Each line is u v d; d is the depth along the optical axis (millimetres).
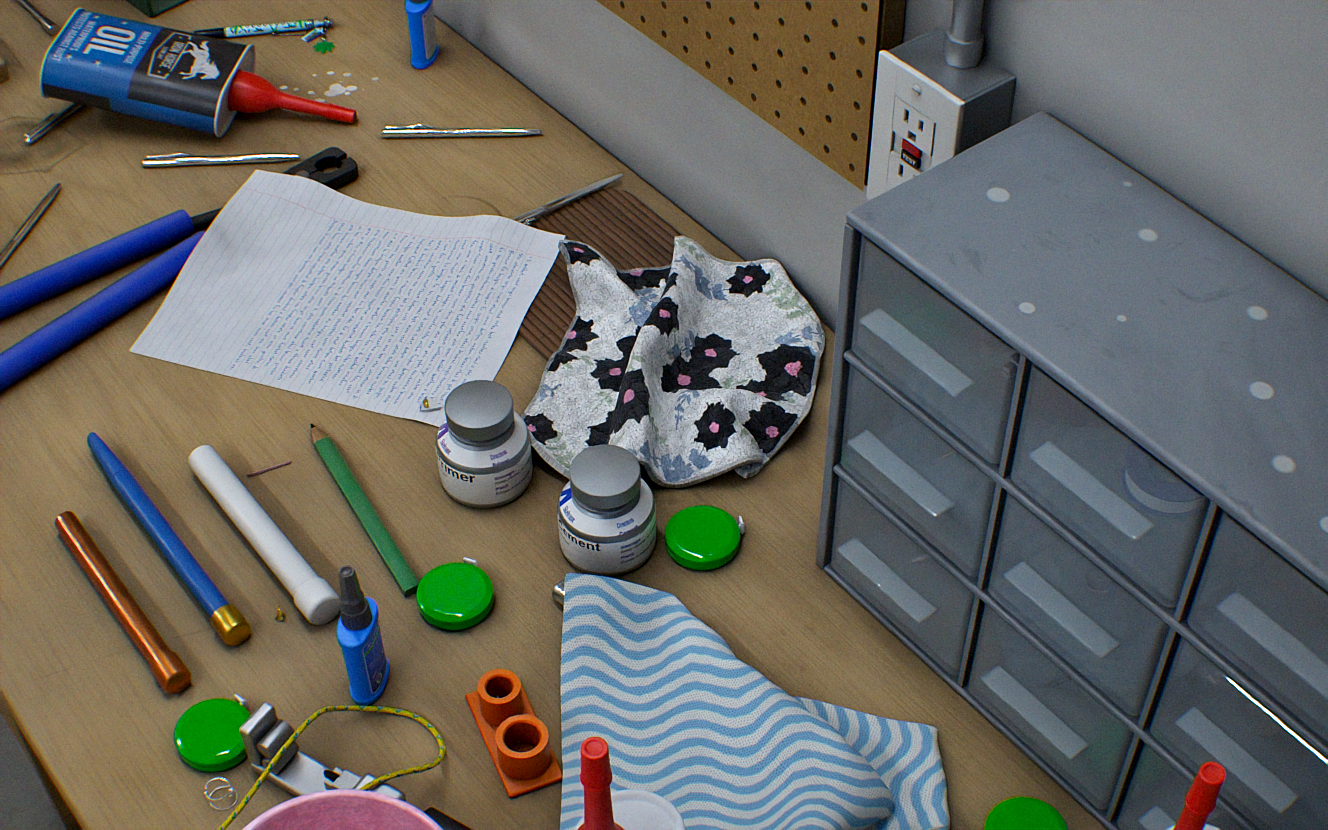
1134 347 910
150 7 1659
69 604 1171
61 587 1182
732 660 1121
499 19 1569
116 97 1497
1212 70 936
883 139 1119
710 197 1420
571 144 1520
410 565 1198
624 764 1085
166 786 1072
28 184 1490
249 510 1201
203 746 1079
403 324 1362
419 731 1104
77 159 1513
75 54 1498
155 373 1327
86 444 1275
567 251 1351
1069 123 1048
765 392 1304
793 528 1221
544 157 1508
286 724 1061
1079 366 900
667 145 1436
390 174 1493
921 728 1098
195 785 1073
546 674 1135
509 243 1413
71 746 1091
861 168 1194
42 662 1137
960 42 1060
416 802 1068
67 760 1084
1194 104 959
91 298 1352
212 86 1499
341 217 1452
